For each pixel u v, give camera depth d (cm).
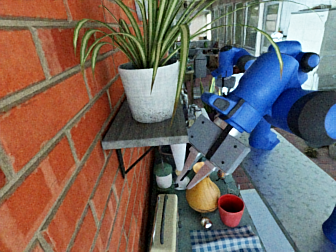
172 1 35.3
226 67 118.7
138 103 43.7
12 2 20.0
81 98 33.6
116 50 60.8
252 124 40.2
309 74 282.8
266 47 504.5
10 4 19.8
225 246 76.5
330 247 75.5
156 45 27.6
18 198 18.8
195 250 76.3
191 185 43.9
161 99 43.4
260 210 150.4
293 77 41.2
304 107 33.9
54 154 24.9
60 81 27.8
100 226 37.4
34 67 22.5
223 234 81.2
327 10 242.2
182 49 18.9
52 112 25.2
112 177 46.2
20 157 19.4
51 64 25.8
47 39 25.4
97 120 40.0
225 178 110.7
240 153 39.0
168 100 44.7
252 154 130.9
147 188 97.0
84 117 34.2
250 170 117.3
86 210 32.5
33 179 20.9
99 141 40.0
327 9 242.0
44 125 23.4
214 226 85.3
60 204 25.3
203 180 88.0
